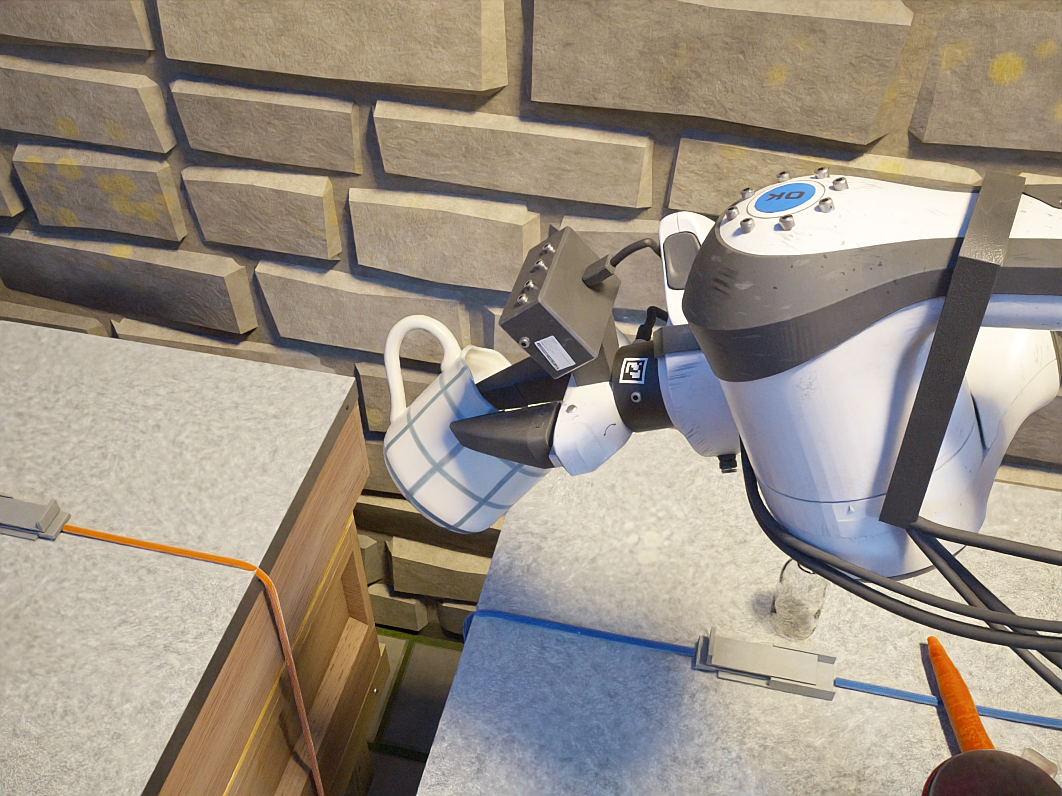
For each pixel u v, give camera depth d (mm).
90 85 1186
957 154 1023
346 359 1430
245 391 1069
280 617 954
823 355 381
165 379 1082
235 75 1153
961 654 845
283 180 1227
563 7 996
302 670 1200
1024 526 939
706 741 792
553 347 536
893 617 871
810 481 418
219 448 1012
